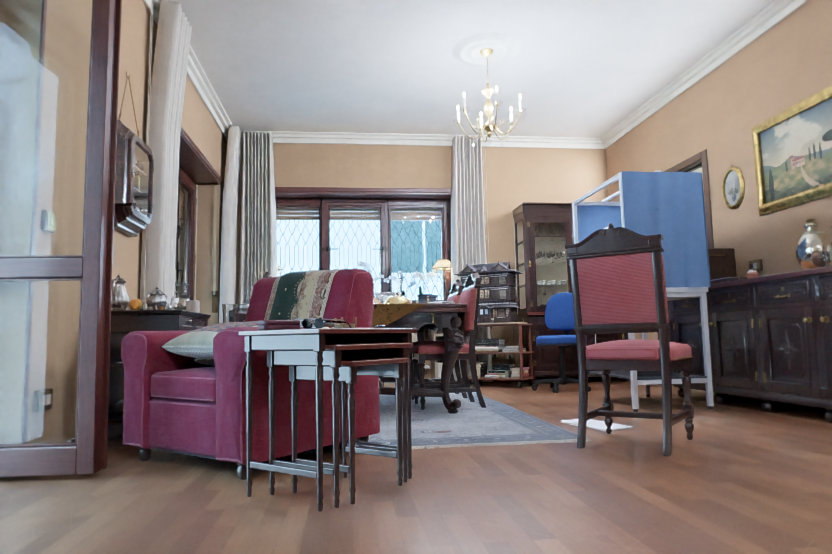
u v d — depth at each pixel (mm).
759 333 3942
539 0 4235
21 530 1714
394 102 6033
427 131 6904
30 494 2128
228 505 1949
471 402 4824
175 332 2811
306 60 5082
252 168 6675
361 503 1945
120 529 1713
